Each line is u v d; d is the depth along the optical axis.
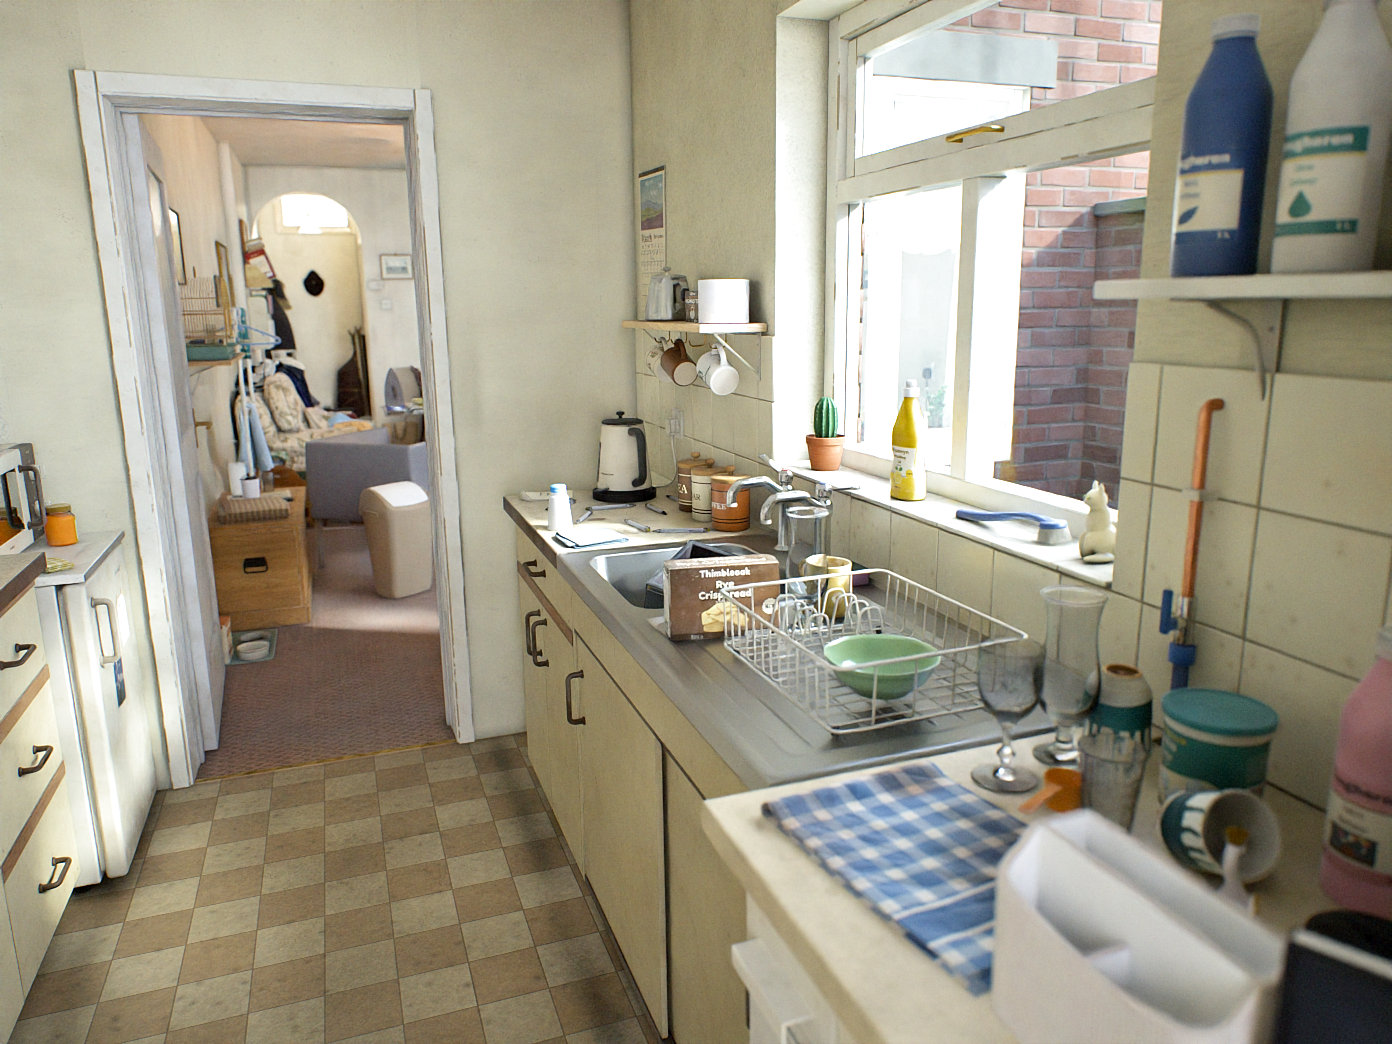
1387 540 0.976
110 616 2.431
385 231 9.452
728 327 2.280
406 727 3.489
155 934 2.353
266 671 4.040
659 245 2.985
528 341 3.176
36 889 2.109
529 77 3.020
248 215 8.984
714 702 1.377
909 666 1.405
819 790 1.089
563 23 3.023
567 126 3.087
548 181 3.100
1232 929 0.630
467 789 3.034
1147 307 1.243
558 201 3.123
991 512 1.658
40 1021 2.071
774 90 2.176
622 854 2.008
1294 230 0.916
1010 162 1.652
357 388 10.713
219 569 4.476
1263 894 0.920
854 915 0.897
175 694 3.005
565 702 2.403
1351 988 0.509
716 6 2.436
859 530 1.974
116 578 2.695
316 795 3.009
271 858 2.670
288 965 2.236
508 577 3.307
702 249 2.667
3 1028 1.859
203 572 3.662
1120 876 0.669
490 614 3.311
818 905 0.912
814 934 0.871
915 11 1.902
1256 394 1.100
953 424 1.869
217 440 5.898
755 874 0.970
